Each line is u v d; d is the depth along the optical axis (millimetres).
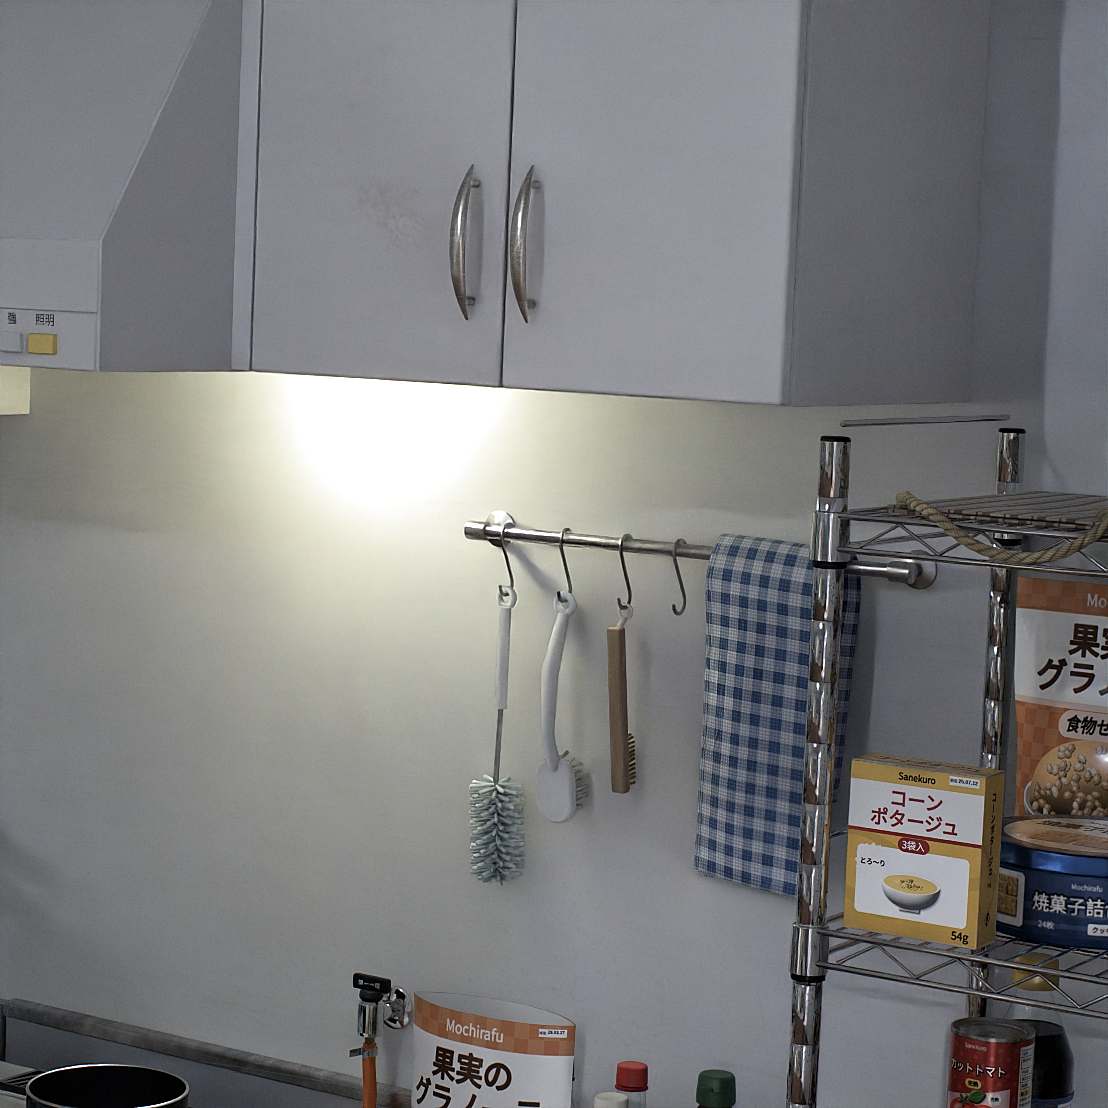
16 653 3297
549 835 2904
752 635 2682
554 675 2814
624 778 2807
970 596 2632
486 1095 2569
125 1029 3208
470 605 2942
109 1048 3228
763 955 2774
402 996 3011
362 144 2529
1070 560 2576
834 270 2370
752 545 2697
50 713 3273
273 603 3084
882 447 2673
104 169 2512
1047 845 2288
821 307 2356
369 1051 2979
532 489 2892
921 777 2255
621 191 2384
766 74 2303
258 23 2588
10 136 2596
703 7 2332
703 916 2809
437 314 2494
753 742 2683
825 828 2292
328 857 3062
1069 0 2547
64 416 3236
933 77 2499
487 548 2926
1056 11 2554
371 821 3028
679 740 2813
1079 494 2499
